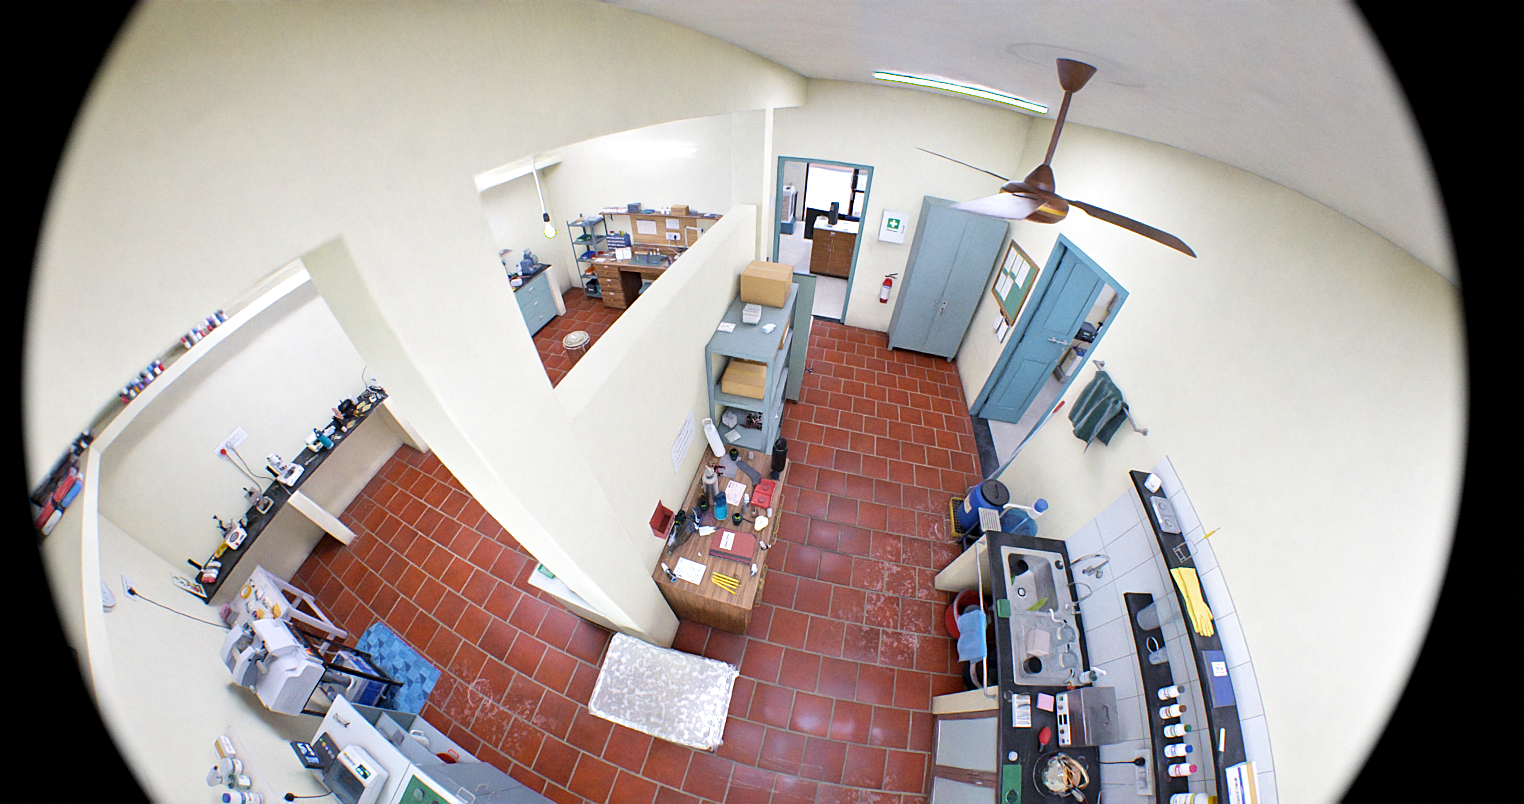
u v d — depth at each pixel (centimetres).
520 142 51.7
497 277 55.7
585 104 63.2
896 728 180.5
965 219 332.8
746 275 216.4
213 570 126.0
